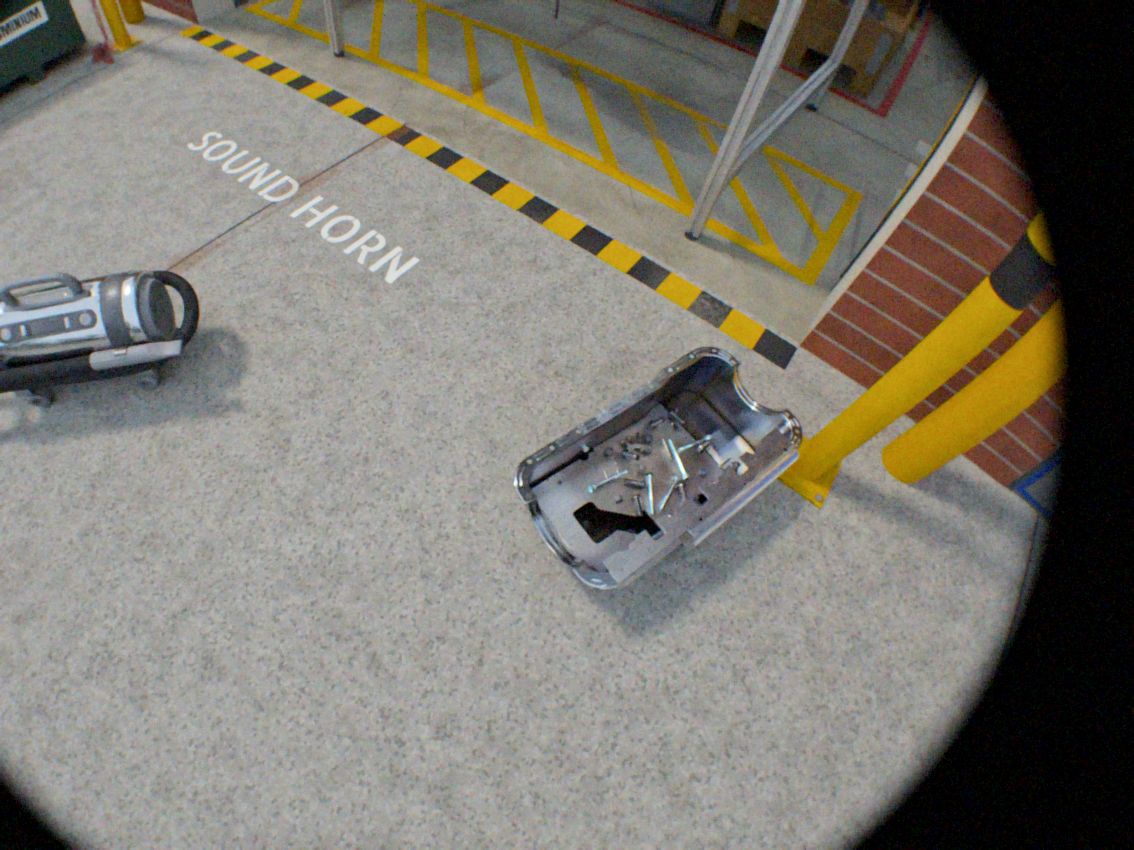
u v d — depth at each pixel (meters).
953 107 2.224
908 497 1.135
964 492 1.138
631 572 0.865
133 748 0.856
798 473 1.153
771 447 0.991
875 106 2.117
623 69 2.149
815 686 0.927
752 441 1.144
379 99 1.976
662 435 1.150
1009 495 1.130
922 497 1.134
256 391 1.268
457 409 1.249
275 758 0.864
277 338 1.354
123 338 1.111
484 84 2.046
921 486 1.149
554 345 1.354
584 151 1.809
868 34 1.959
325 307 1.412
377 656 0.962
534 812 0.828
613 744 0.885
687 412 1.200
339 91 2.010
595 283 1.472
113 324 1.092
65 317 1.073
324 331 1.368
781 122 1.570
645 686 0.937
